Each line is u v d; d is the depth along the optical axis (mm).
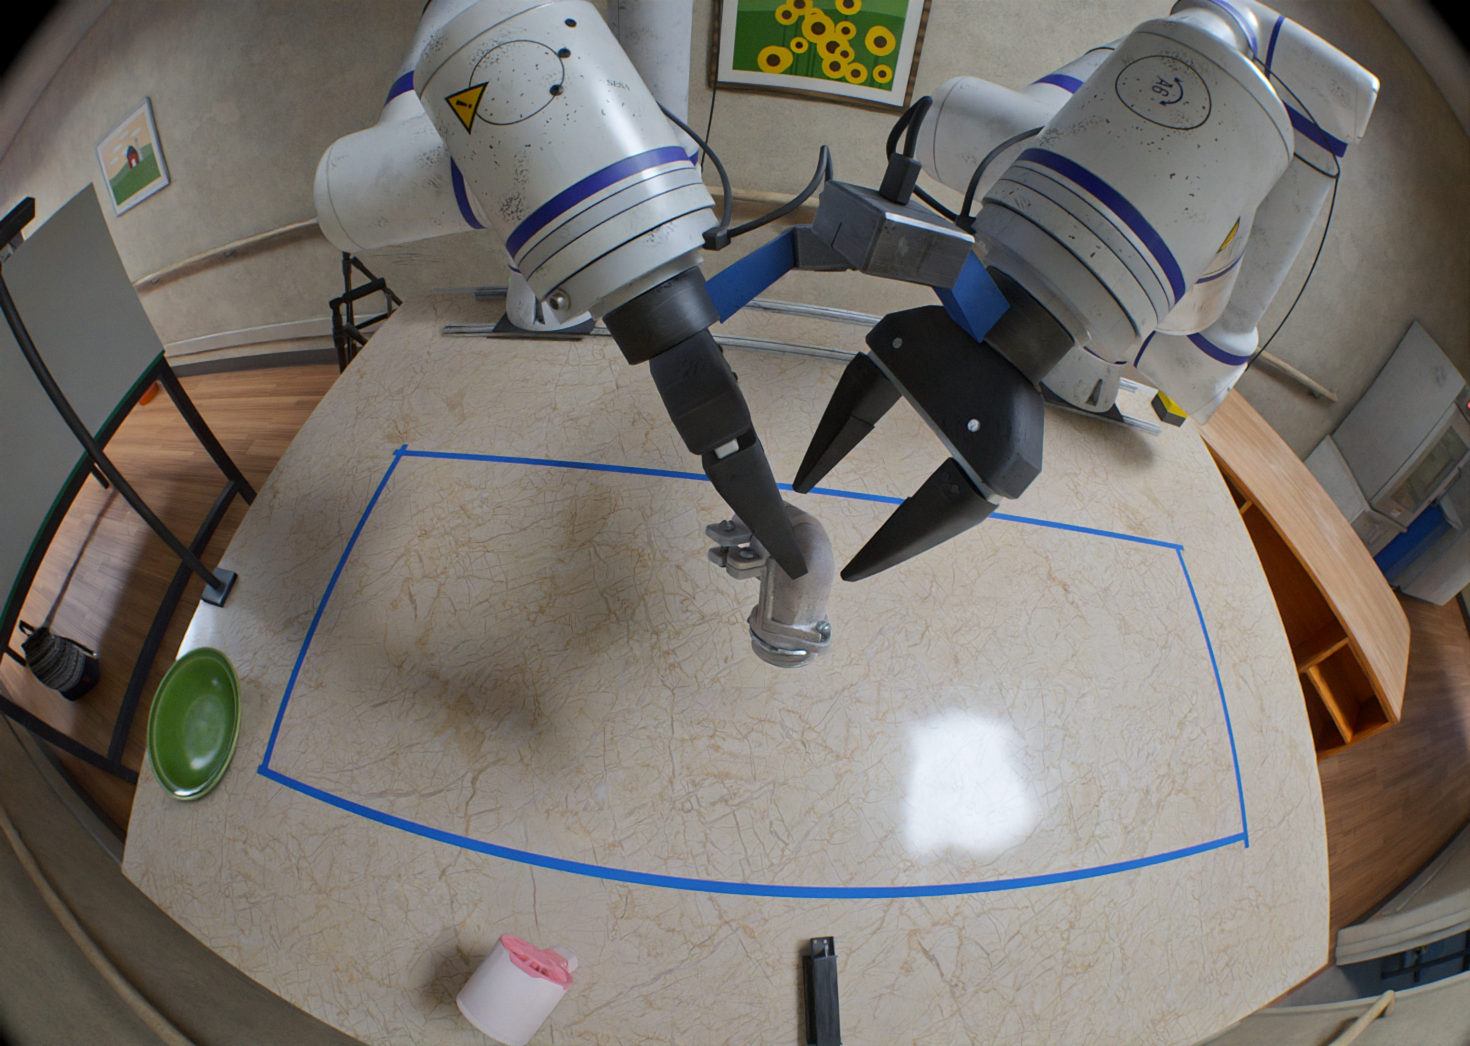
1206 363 643
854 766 562
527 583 655
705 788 539
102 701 1107
